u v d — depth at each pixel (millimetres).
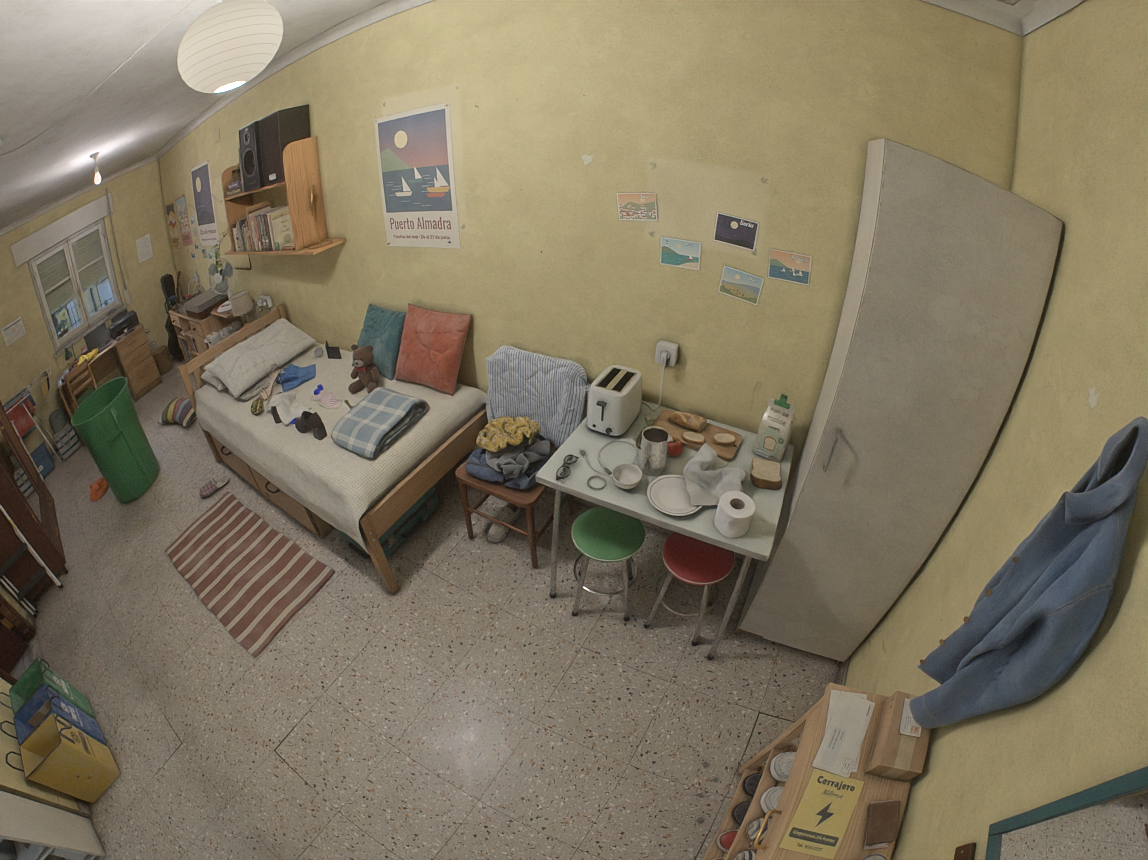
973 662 562
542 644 1905
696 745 1510
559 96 1432
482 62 1448
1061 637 350
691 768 1432
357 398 2305
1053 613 368
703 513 1496
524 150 1627
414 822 1230
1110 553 292
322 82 1777
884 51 806
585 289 1869
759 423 1818
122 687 1322
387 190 2027
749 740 1499
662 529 2388
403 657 1821
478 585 2146
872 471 1196
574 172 1599
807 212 1292
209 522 2342
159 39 692
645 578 2177
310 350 2781
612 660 1840
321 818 1162
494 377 2170
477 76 1496
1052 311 640
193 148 2631
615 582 2163
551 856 1160
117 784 894
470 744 1527
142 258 3453
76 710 972
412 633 1921
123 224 3013
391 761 1430
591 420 1804
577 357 2076
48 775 594
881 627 1439
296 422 2085
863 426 1146
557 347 2097
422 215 2022
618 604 2065
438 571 2203
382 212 2121
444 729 1571
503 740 1549
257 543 2254
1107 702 227
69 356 2702
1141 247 278
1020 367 787
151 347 3953
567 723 1614
